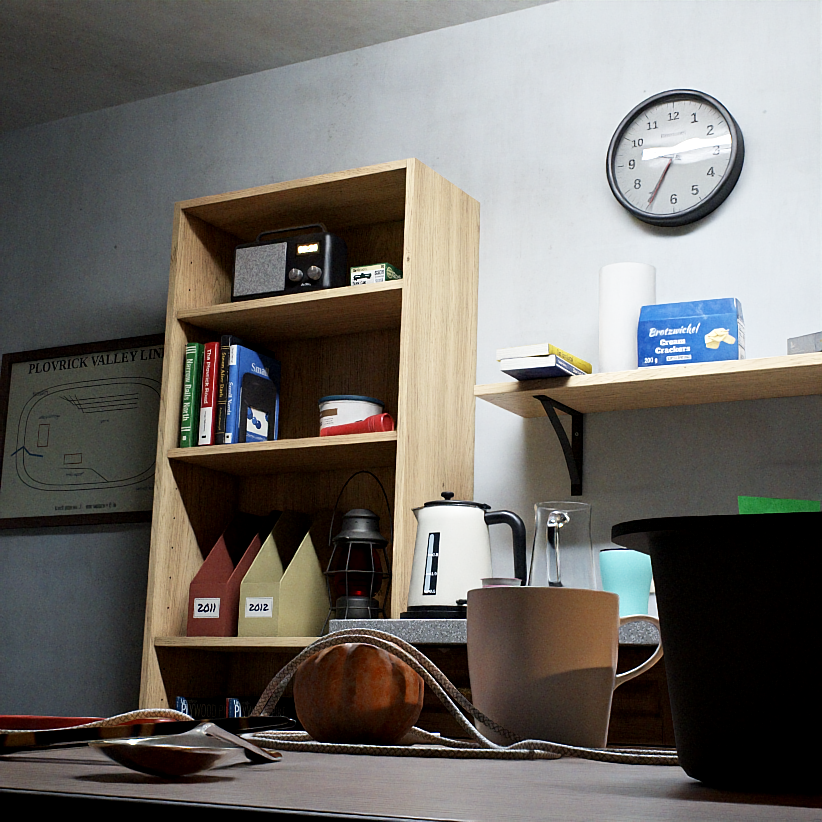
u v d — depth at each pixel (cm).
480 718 74.3
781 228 278.1
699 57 294.2
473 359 304.9
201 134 359.3
